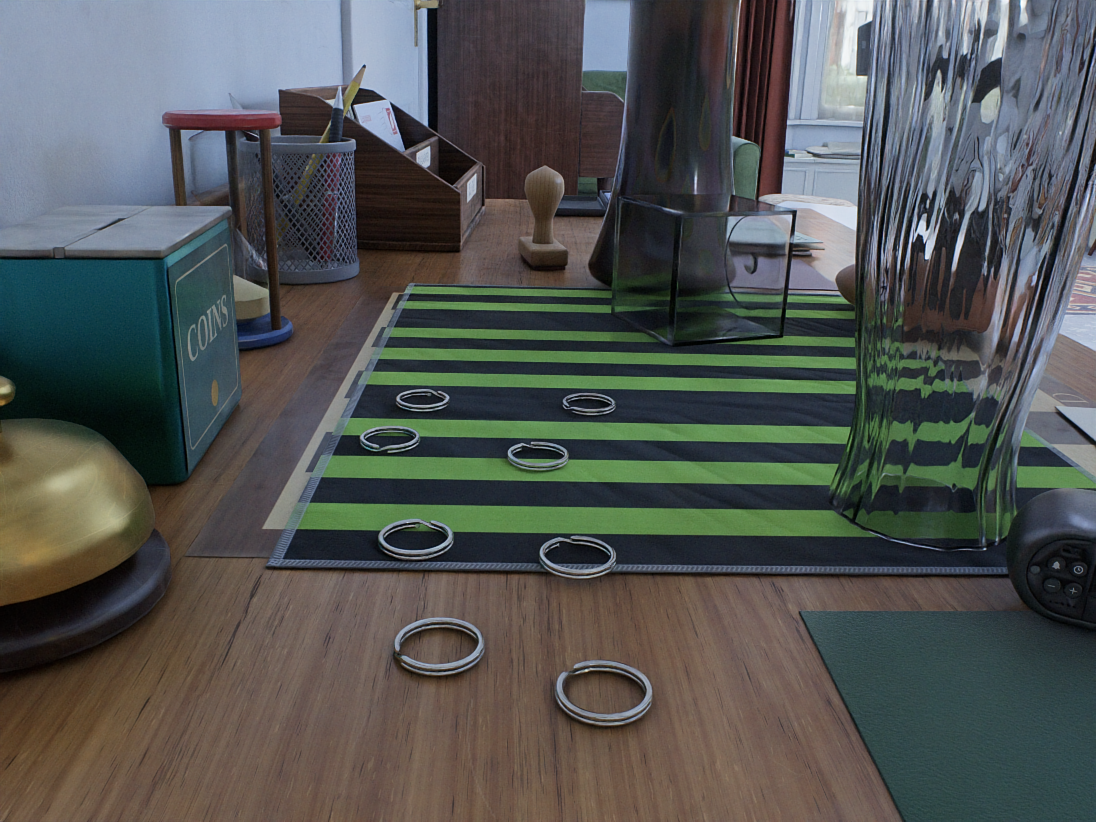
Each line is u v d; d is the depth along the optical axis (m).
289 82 0.967
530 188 0.751
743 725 0.235
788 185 5.692
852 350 0.558
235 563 0.303
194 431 0.366
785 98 5.250
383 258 0.783
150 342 0.336
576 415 0.439
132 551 0.264
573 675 0.253
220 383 0.405
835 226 1.028
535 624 0.276
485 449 0.397
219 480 0.363
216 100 0.733
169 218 0.384
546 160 2.418
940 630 0.276
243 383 0.472
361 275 0.718
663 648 0.266
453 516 0.338
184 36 0.658
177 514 0.335
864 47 0.585
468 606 0.284
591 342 0.557
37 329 0.332
